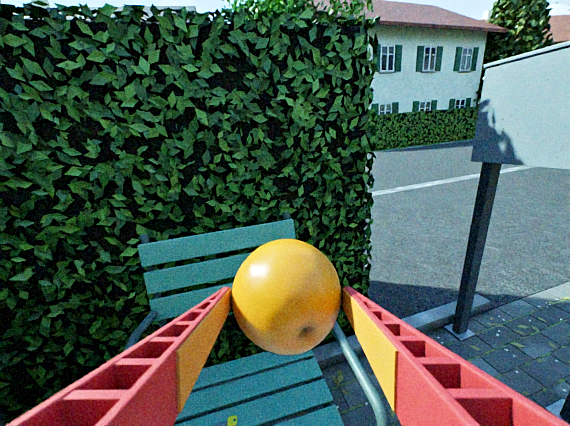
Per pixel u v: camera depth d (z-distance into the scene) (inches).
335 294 5.46
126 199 31.46
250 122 33.50
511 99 30.55
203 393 25.84
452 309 54.04
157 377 2.67
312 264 5.38
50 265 31.68
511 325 51.46
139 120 29.57
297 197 38.90
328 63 33.98
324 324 5.32
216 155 33.38
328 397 24.15
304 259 5.41
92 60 26.43
